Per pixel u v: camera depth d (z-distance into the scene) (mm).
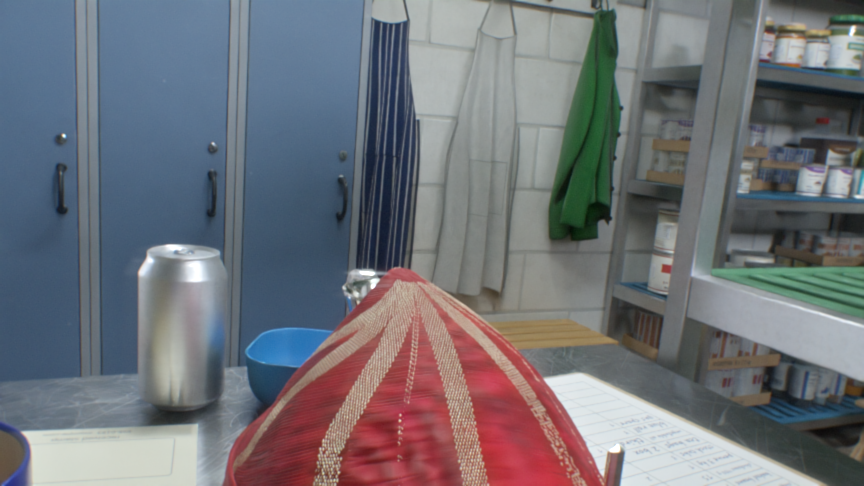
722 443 549
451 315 312
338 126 1689
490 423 269
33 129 1444
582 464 288
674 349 757
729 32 689
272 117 1625
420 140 2279
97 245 1537
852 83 2265
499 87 2294
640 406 613
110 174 1517
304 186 1688
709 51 711
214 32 1538
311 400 282
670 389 675
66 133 1468
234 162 1613
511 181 2441
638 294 2535
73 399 548
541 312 2610
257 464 283
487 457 260
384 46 2104
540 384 309
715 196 726
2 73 1402
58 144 1467
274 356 616
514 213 2472
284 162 1657
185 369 527
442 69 2255
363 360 289
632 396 640
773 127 2864
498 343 311
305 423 275
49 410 526
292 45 1608
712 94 707
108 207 1530
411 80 2222
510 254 2503
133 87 1499
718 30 700
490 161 2288
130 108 1505
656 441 543
